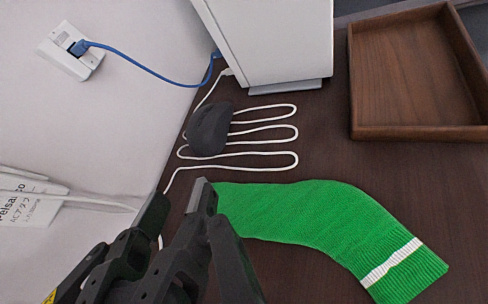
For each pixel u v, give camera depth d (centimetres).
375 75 22.0
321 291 15.1
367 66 23.1
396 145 17.9
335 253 15.4
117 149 26.2
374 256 14.1
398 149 17.6
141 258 11.3
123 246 10.2
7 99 16.5
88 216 22.9
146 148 30.6
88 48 19.0
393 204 15.8
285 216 18.7
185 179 28.2
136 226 11.6
